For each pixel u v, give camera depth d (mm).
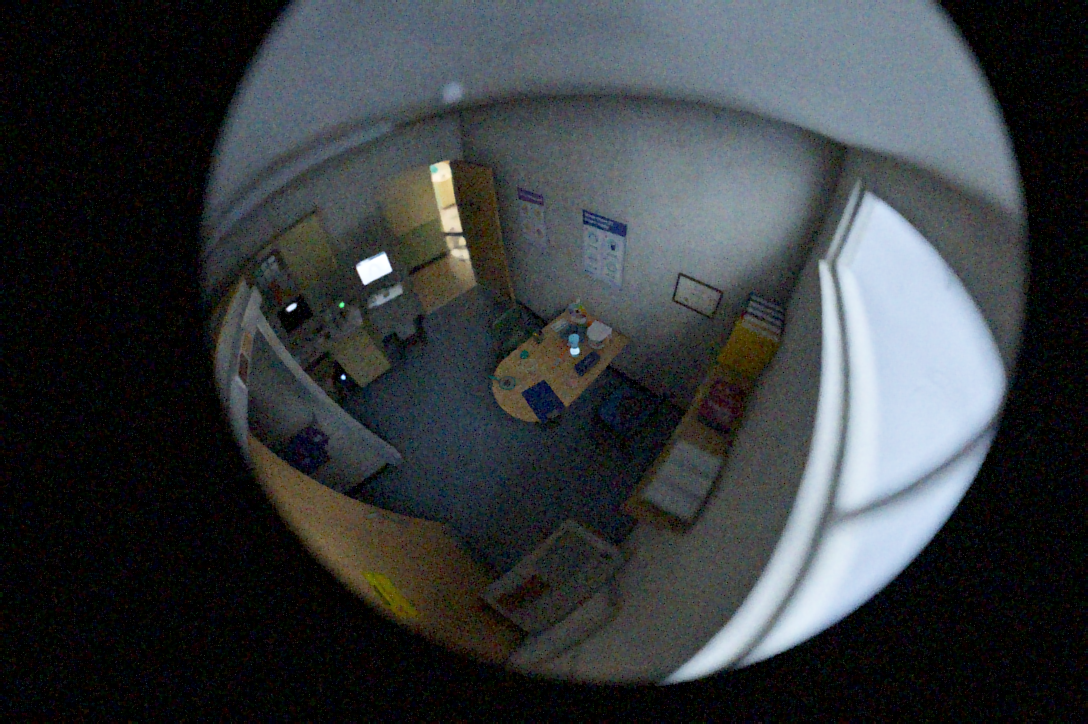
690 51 190
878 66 57
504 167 2377
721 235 1393
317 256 1391
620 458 2004
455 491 1454
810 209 1013
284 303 1038
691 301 1724
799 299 1011
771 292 1332
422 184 3581
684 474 730
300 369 699
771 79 216
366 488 1024
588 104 1504
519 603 412
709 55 191
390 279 2547
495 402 2357
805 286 986
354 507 361
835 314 571
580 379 1951
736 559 231
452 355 2755
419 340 2682
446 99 661
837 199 819
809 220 1038
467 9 64
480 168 2330
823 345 504
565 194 2015
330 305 1653
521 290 3345
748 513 354
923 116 63
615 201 1749
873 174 459
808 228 1057
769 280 1313
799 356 695
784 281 1254
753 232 1265
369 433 1243
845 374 402
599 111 1485
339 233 1763
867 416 273
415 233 3793
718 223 1373
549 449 2023
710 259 1504
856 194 625
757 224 1232
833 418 324
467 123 2490
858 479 179
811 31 67
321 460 603
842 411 330
